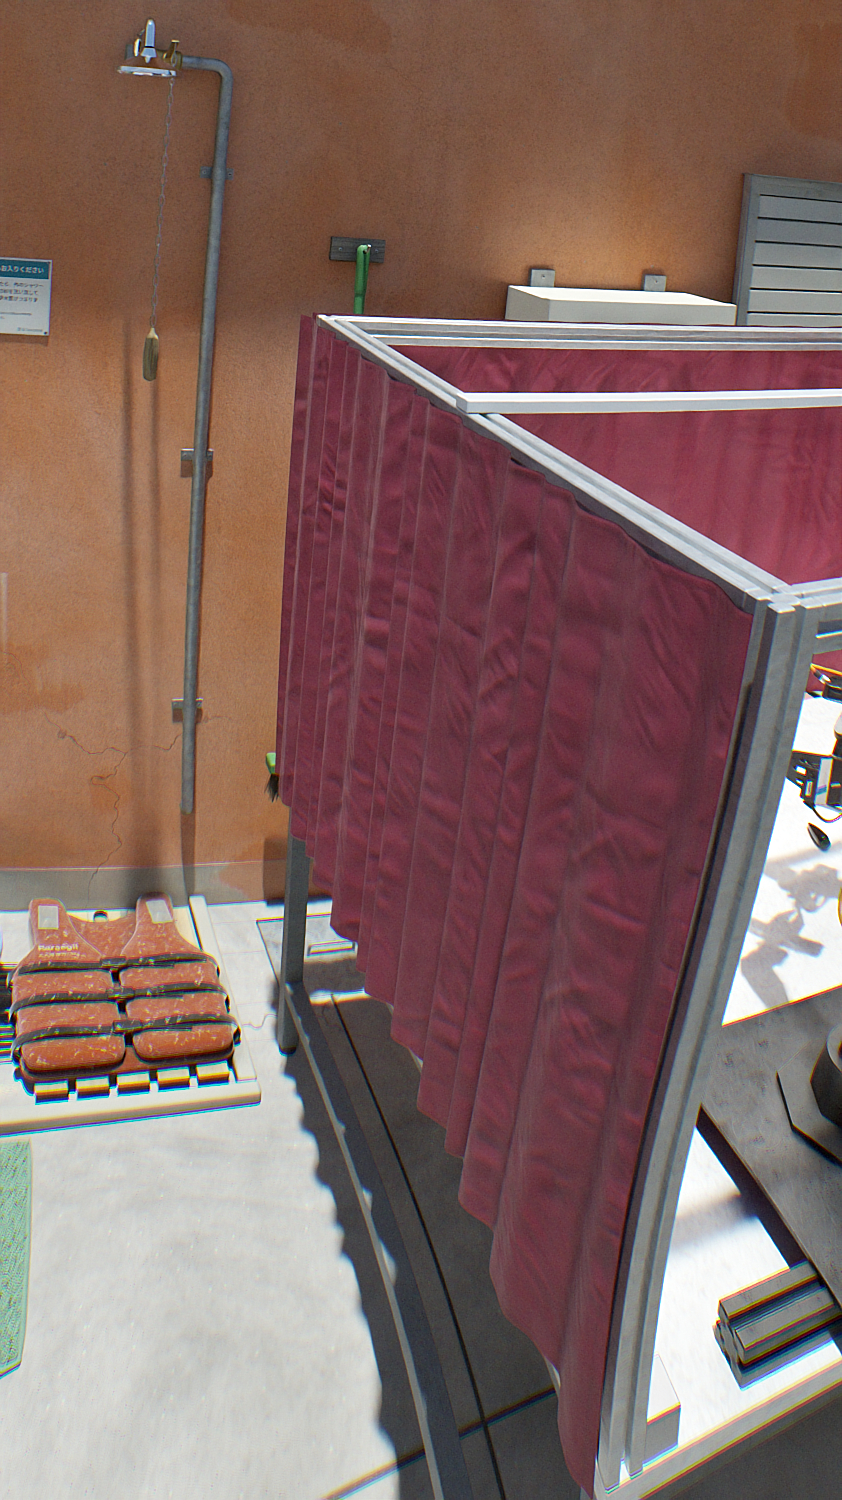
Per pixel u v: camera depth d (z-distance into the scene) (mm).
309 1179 1576
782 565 2282
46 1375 1250
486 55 2480
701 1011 719
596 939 805
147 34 1926
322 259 2388
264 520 2381
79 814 2275
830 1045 1067
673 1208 736
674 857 737
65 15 2178
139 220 2255
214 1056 1802
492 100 2492
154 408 2288
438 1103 1070
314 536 1669
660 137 2640
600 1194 737
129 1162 1567
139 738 2314
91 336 2236
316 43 2353
